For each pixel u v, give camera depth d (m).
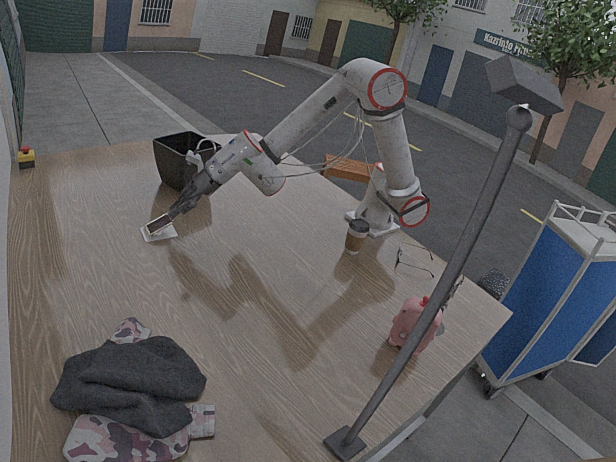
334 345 0.820
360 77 0.885
